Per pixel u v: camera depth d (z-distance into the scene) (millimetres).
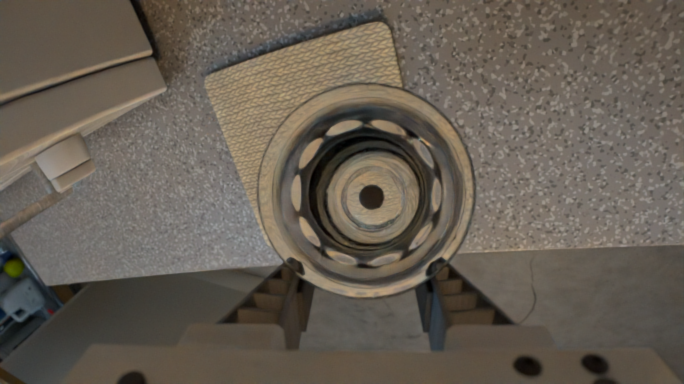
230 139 316
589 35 180
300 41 247
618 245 246
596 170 223
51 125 211
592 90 196
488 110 231
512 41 198
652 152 201
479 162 255
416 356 78
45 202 330
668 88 178
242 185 347
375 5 215
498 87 219
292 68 258
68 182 272
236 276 1755
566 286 1199
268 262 396
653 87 181
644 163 207
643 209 223
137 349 87
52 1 203
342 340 1805
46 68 204
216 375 78
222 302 1628
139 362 83
